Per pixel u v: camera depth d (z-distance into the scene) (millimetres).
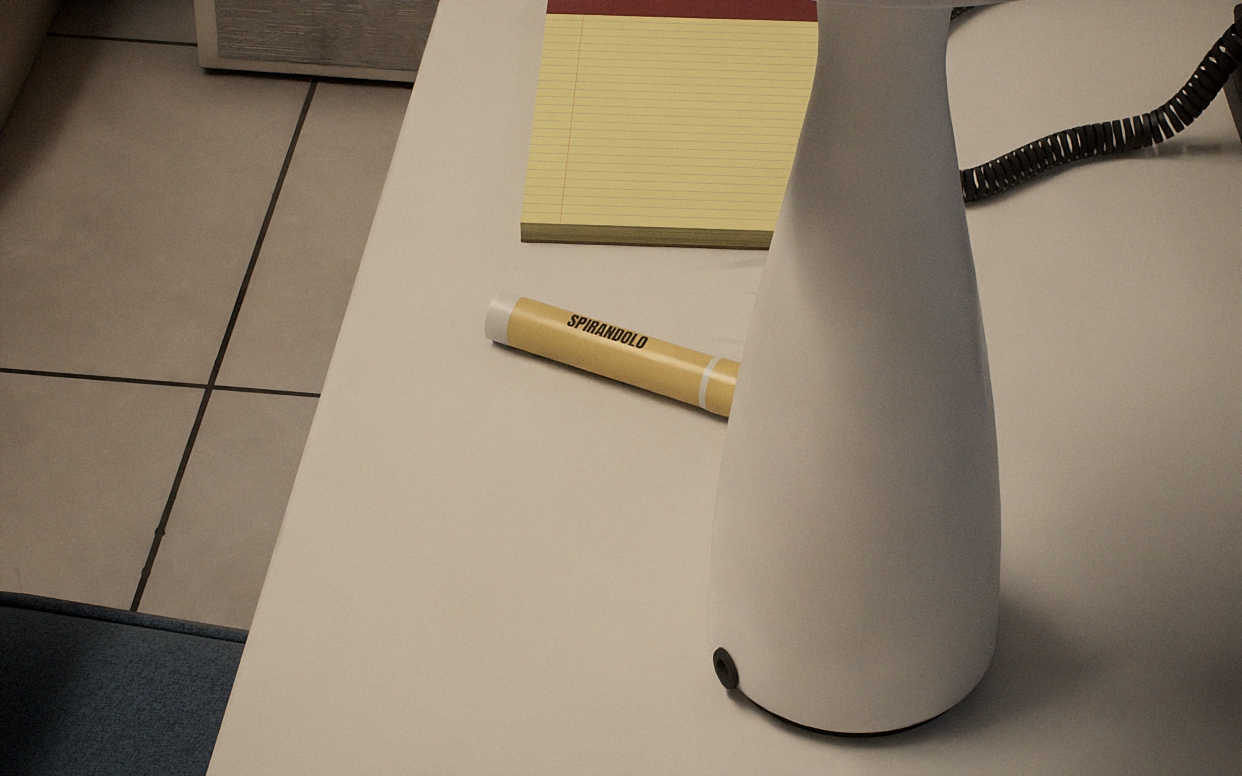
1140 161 1186
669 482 1051
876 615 933
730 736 964
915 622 937
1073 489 1049
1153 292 1127
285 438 2262
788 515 924
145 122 2551
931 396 905
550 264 1139
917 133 871
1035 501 1044
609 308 1120
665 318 1116
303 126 2548
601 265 1138
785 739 964
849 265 886
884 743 962
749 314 1118
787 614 940
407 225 1156
